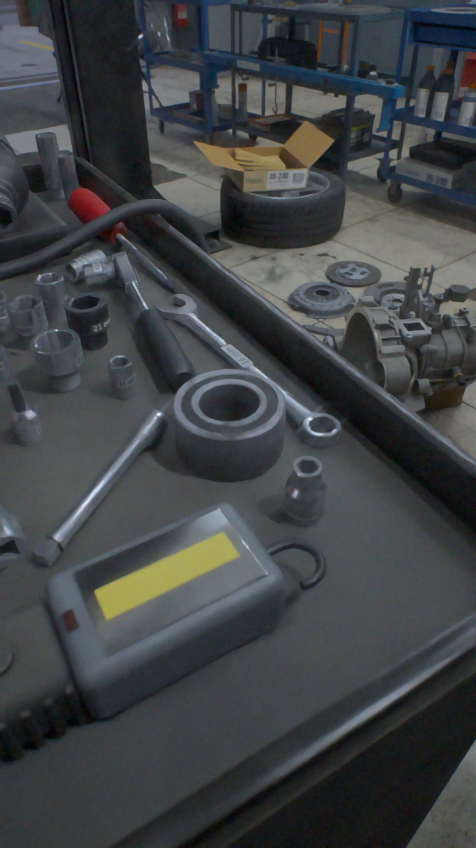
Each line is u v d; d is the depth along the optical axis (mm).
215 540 271
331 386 407
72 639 235
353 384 382
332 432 375
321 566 281
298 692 256
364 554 313
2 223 532
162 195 3328
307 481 308
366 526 328
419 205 3145
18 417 369
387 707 220
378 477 357
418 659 233
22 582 302
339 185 2752
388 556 312
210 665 266
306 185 2946
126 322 508
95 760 236
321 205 2629
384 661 266
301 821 267
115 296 546
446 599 291
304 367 431
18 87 5925
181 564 260
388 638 275
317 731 212
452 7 2810
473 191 2803
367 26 5293
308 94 5455
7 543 316
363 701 220
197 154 3962
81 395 427
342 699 222
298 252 2693
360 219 3000
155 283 565
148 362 459
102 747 239
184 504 342
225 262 2620
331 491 349
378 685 225
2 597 295
